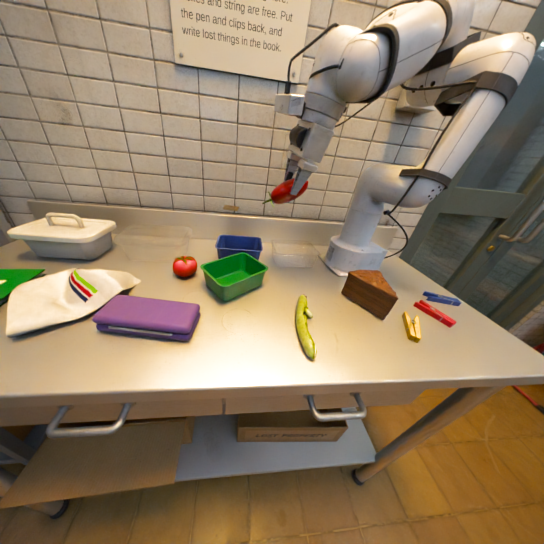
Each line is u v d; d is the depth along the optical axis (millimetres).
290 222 651
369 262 528
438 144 340
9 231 420
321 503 731
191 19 415
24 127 490
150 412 327
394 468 836
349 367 300
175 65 454
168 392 250
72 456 480
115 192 586
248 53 449
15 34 409
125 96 475
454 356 339
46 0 389
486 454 911
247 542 642
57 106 474
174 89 475
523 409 1109
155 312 312
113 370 262
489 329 408
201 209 635
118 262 486
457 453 903
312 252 654
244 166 578
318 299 438
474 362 332
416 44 263
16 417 300
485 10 448
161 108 492
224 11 413
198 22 418
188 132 523
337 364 303
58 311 311
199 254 563
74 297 334
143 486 443
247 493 734
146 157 545
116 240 587
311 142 344
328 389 282
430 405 1077
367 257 516
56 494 422
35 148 514
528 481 843
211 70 463
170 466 478
